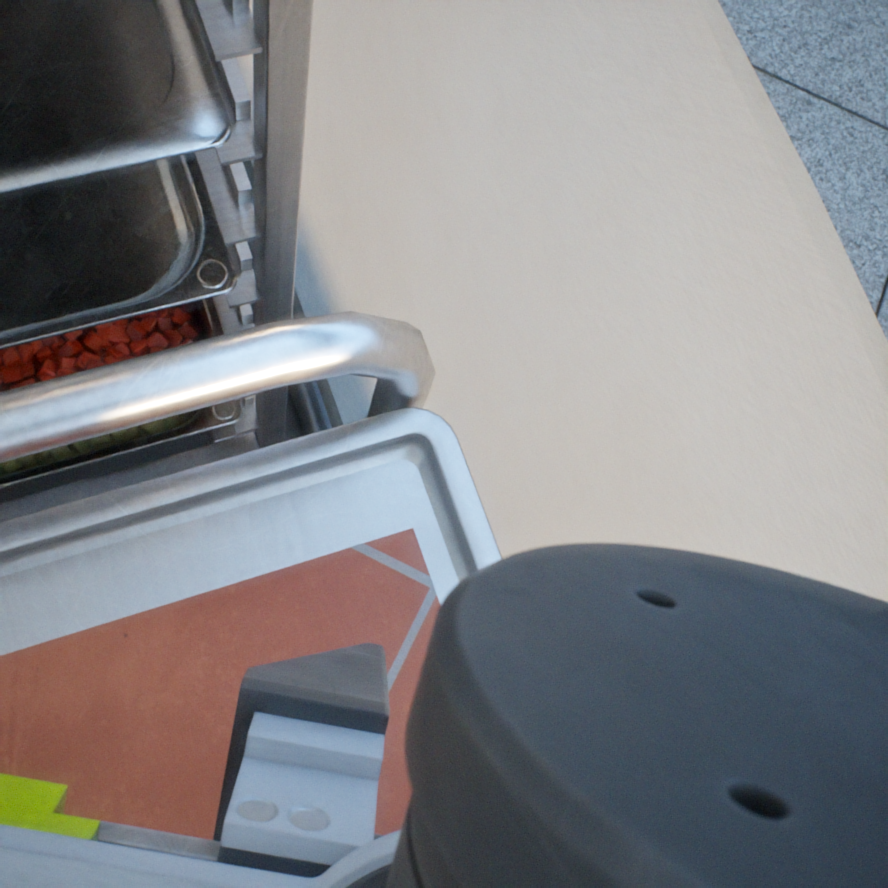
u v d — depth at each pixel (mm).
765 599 86
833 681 73
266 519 489
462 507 487
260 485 489
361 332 433
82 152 661
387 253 965
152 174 931
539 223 652
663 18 469
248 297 868
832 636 81
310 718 194
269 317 898
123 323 1087
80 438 406
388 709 197
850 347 414
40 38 685
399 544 491
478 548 482
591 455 685
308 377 428
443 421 498
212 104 683
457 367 878
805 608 86
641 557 88
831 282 415
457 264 803
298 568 481
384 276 997
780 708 66
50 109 671
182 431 1135
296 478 495
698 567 89
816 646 78
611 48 515
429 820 60
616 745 57
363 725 195
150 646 462
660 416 581
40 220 903
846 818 55
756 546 518
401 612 482
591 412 666
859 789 59
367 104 887
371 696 201
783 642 77
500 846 53
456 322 847
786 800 56
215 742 454
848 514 442
